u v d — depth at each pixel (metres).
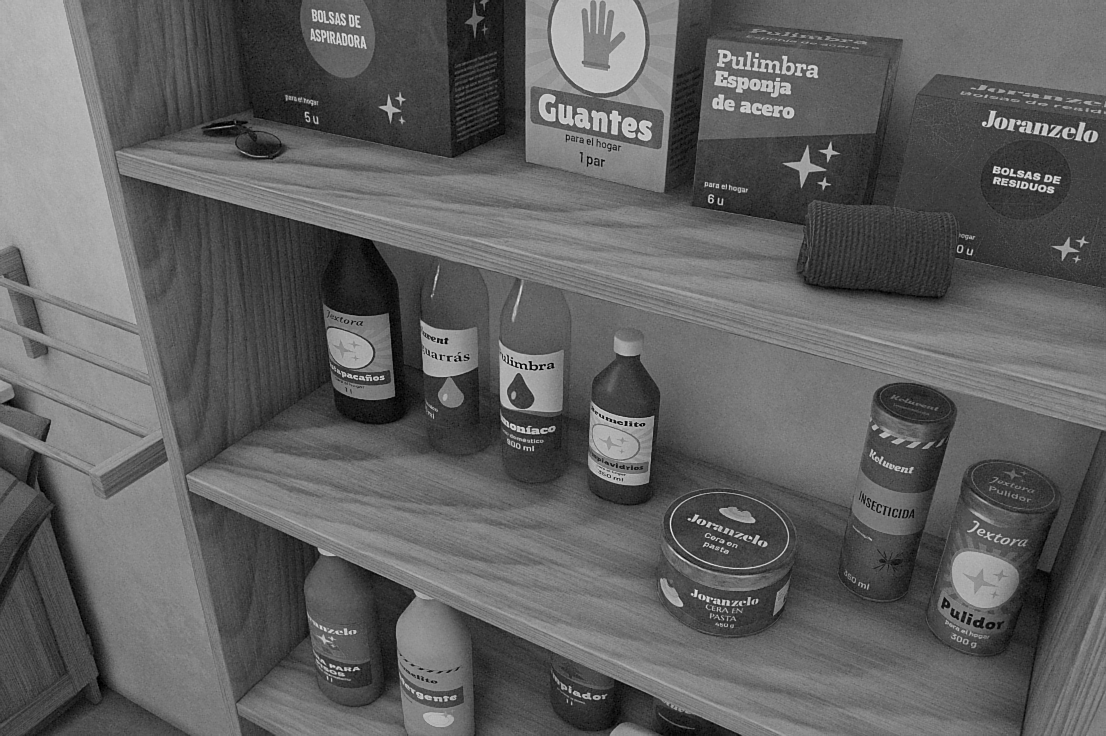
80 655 2.140
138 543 1.897
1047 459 0.910
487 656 1.299
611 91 0.779
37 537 1.959
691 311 0.636
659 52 0.742
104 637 2.177
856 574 0.891
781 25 0.858
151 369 0.983
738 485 1.045
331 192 0.781
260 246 1.053
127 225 0.897
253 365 1.092
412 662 1.096
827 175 0.710
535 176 0.823
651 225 0.732
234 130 0.890
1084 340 0.584
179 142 0.887
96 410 1.229
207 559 1.110
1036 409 0.550
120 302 1.563
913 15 0.801
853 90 0.676
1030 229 0.654
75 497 1.945
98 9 0.814
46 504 1.286
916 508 0.839
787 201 0.732
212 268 1.001
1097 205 0.627
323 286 1.069
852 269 0.614
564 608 0.880
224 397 1.065
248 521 1.155
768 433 1.053
